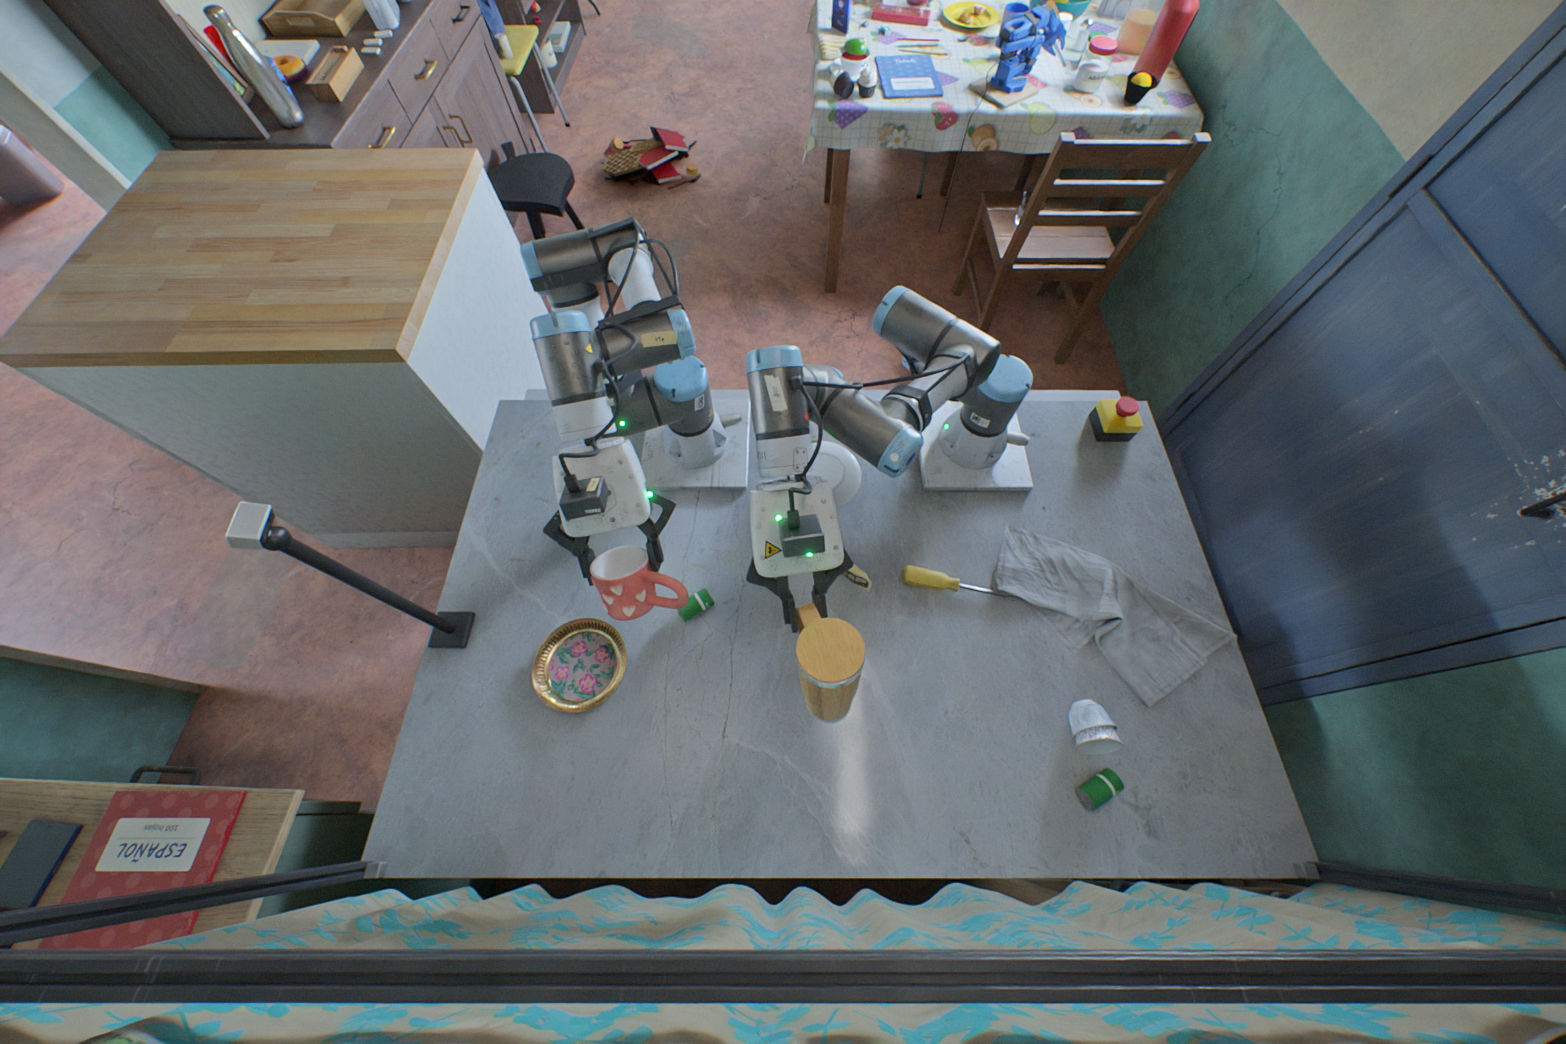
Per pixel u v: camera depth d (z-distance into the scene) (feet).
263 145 5.006
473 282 4.446
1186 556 3.384
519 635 3.151
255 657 5.626
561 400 2.062
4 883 2.540
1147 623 3.181
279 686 5.495
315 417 4.122
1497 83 3.447
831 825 2.722
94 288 3.767
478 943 1.695
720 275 8.216
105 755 4.707
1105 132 5.934
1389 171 4.078
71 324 3.614
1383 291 4.098
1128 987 1.006
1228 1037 1.006
